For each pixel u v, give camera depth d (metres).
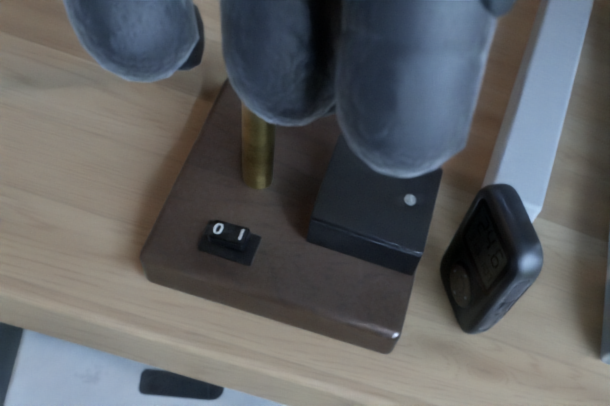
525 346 0.289
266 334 0.259
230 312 0.259
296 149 0.272
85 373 0.462
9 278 0.241
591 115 0.363
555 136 0.304
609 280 0.309
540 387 0.282
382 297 0.254
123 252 0.257
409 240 0.244
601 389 0.290
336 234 0.245
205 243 0.240
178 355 0.258
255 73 0.063
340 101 0.055
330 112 0.074
